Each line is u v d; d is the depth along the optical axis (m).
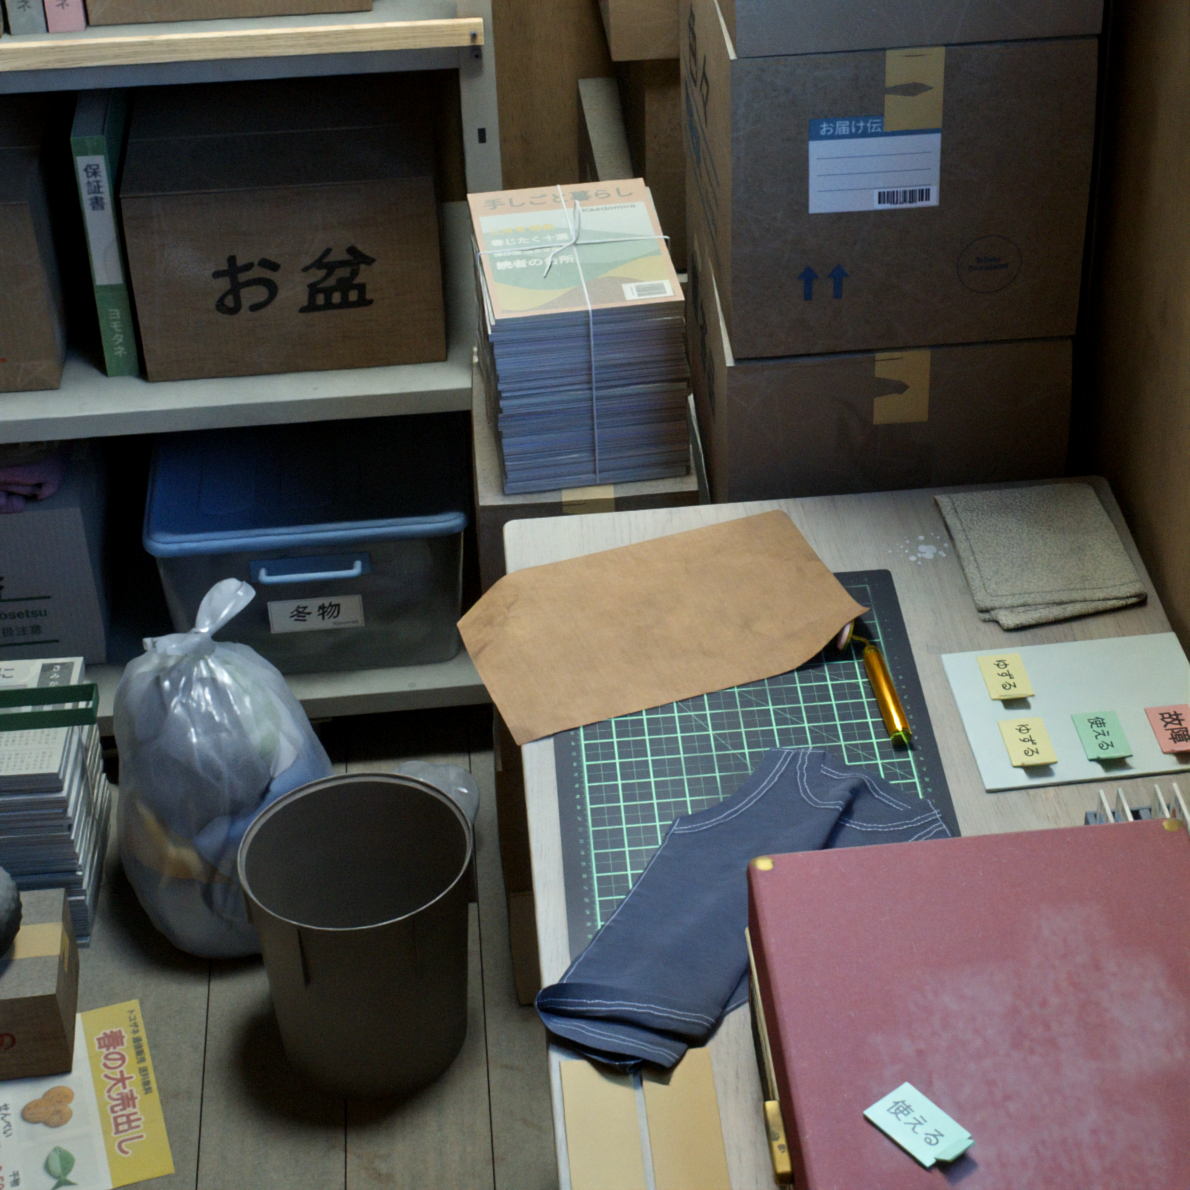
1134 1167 1.525
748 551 2.292
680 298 2.471
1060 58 2.224
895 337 2.349
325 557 3.079
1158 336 2.222
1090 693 2.123
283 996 2.714
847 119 2.222
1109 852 1.752
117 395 2.929
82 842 2.928
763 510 2.348
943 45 2.205
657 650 2.169
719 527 2.322
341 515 3.084
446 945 2.702
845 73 2.202
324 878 2.850
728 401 2.366
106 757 3.231
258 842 2.746
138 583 3.341
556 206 2.625
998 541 2.293
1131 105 2.256
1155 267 2.216
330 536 3.055
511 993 2.898
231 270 2.884
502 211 2.616
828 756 2.055
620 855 1.960
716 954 1.863
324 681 3.174
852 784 2.009
